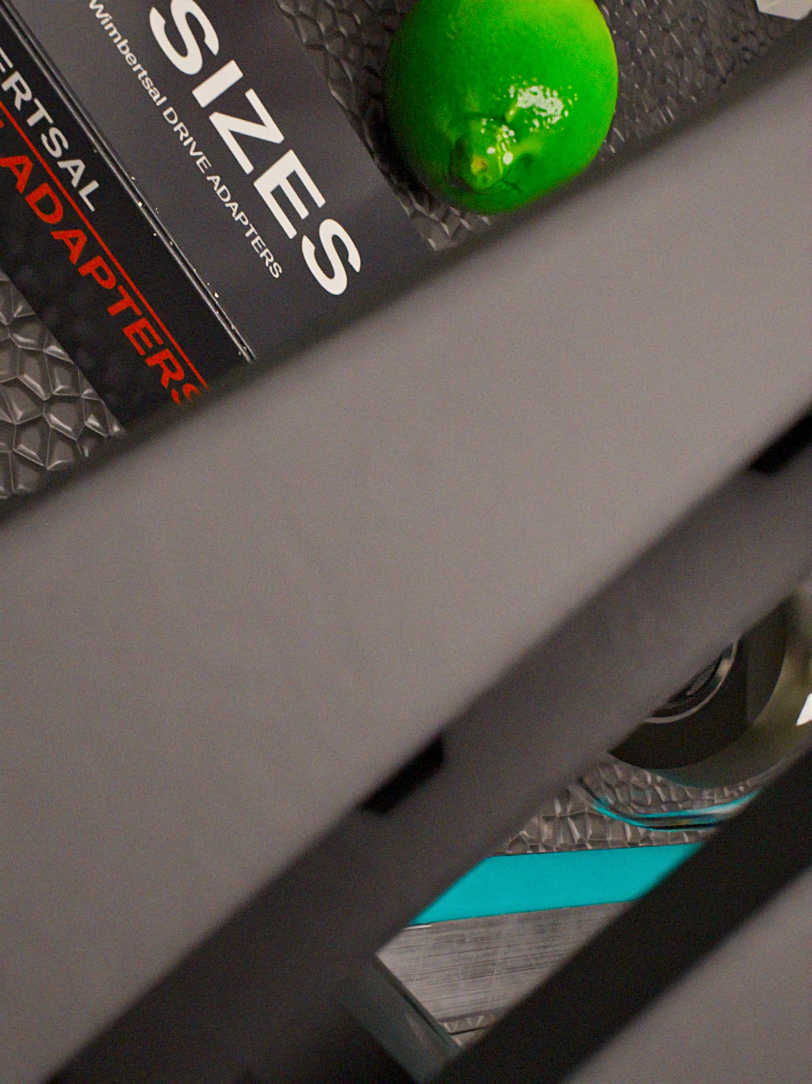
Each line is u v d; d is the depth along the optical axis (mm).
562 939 377
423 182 316
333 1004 53
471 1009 347
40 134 220
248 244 233
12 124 222
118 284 233
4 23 209
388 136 332
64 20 215
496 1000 354
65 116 215
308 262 242
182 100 229
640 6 431
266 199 238
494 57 290
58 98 214
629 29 423
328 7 326
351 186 255
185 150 227
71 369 253
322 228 247
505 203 311
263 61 245
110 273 232
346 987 57
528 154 298
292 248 240
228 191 232
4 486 239
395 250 260
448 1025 1689
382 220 259
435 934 344
